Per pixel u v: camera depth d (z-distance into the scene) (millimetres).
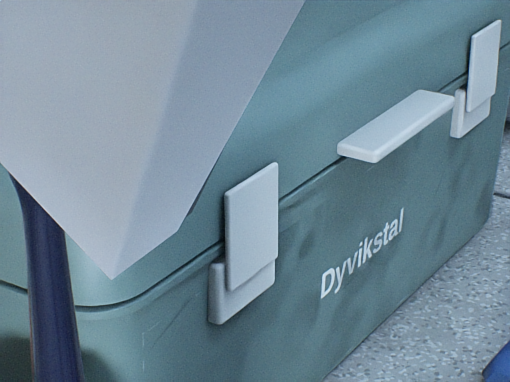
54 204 77
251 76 63
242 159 433
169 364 434
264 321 491
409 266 619
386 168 554
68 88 63
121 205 68
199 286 436
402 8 557
